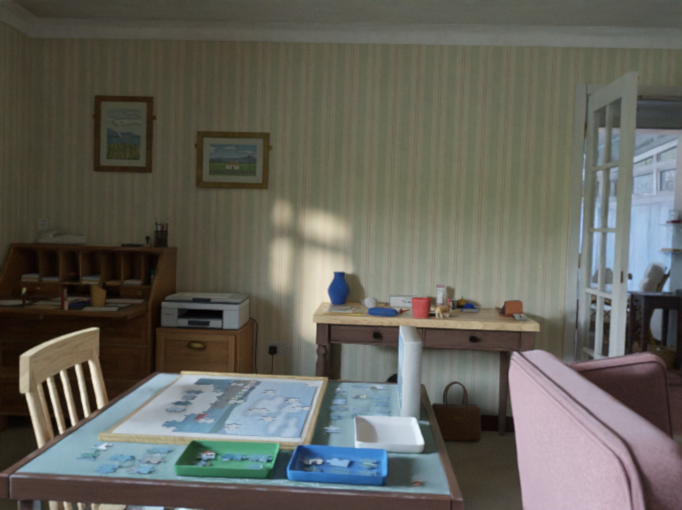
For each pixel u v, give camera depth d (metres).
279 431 1.469
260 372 3.954
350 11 3.561
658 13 3.434
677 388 5.151
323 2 3.432
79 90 3.944
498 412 3.819
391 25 3.757
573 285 3.819
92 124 3.948
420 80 3.835
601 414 0.800
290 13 3.627
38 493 1.191
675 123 5.898
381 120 3.856
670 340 6.193
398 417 1.572
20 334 3.546
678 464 0.666
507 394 3.805
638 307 6.408
